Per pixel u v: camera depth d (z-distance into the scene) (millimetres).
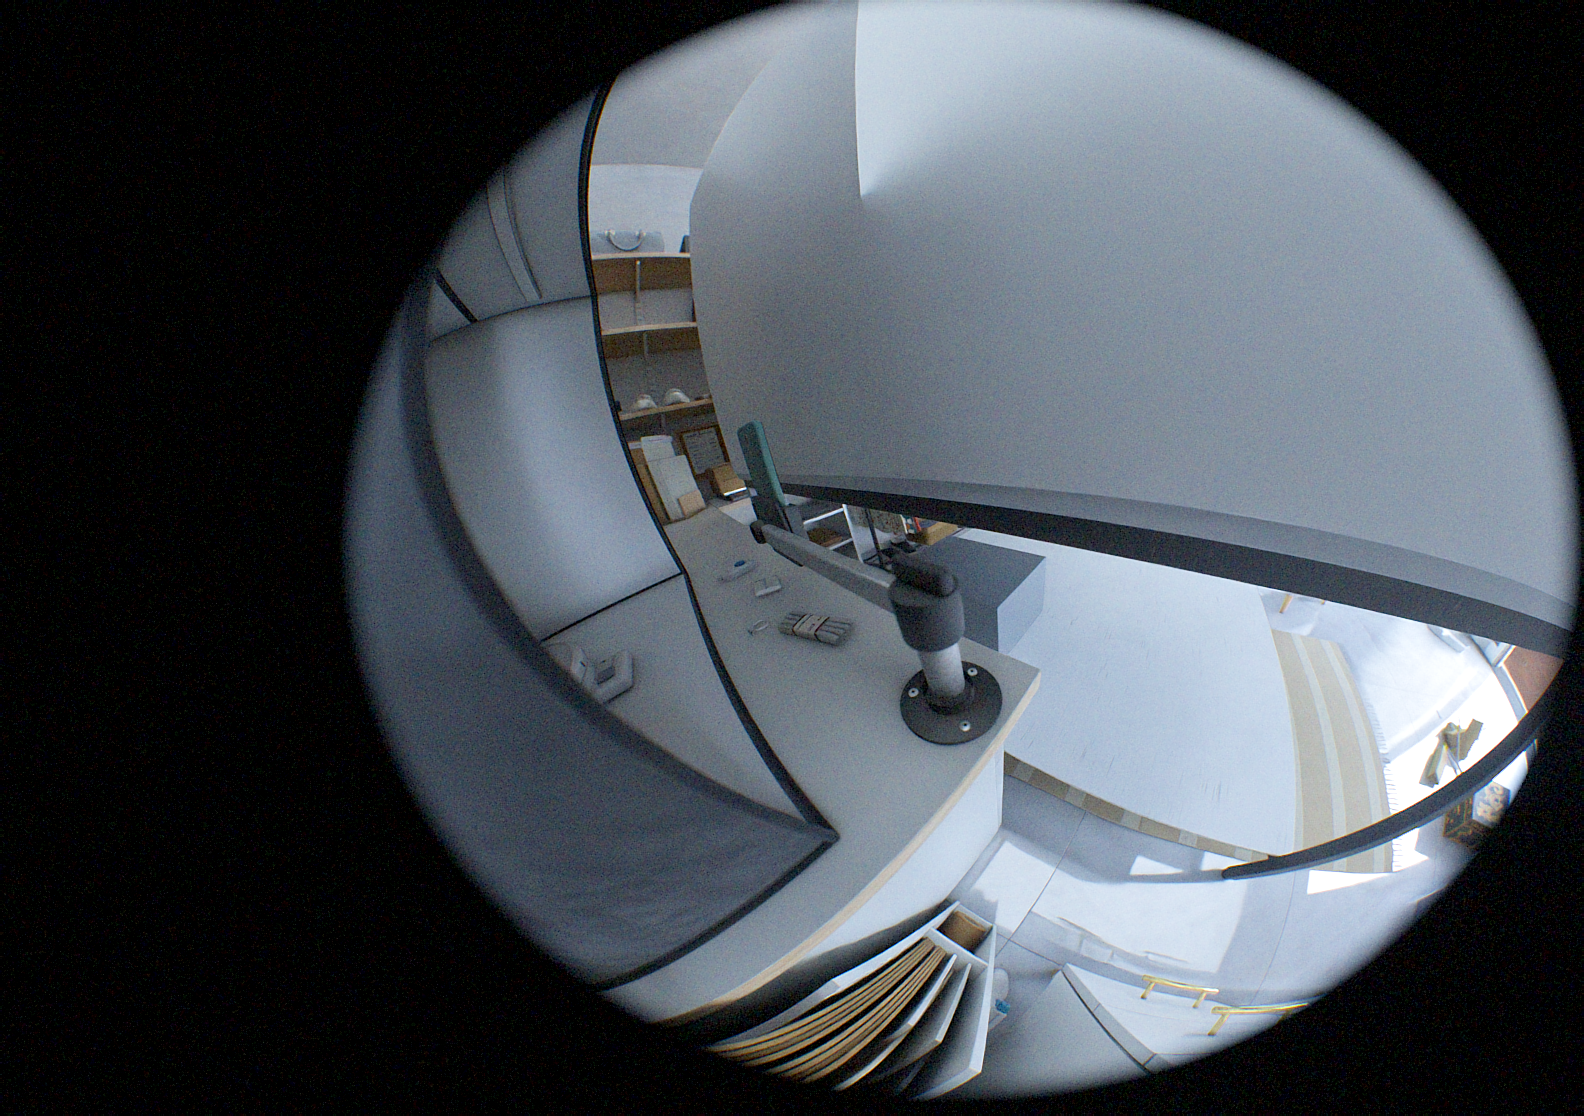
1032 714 629
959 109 62
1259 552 125
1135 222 76
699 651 204
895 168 109
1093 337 121
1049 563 1317
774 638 234
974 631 787
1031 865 412
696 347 846
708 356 515
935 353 180
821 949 62
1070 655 794
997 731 146
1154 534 163
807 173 138
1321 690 586
